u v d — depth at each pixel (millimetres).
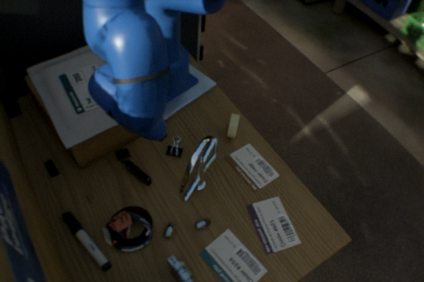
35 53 722
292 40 2519
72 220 574
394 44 2692
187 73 769
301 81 2250
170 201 635
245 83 2179
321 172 1824
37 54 727
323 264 1521
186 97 787
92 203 614
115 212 610
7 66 698
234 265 575
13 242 318
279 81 2226
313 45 2512
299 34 2577
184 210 627
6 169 445
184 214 622
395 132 2070
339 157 1900
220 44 2391
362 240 1611
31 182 626
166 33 659
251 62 2311
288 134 1960
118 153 672
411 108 2228
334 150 1926
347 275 1501
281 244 606
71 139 583
